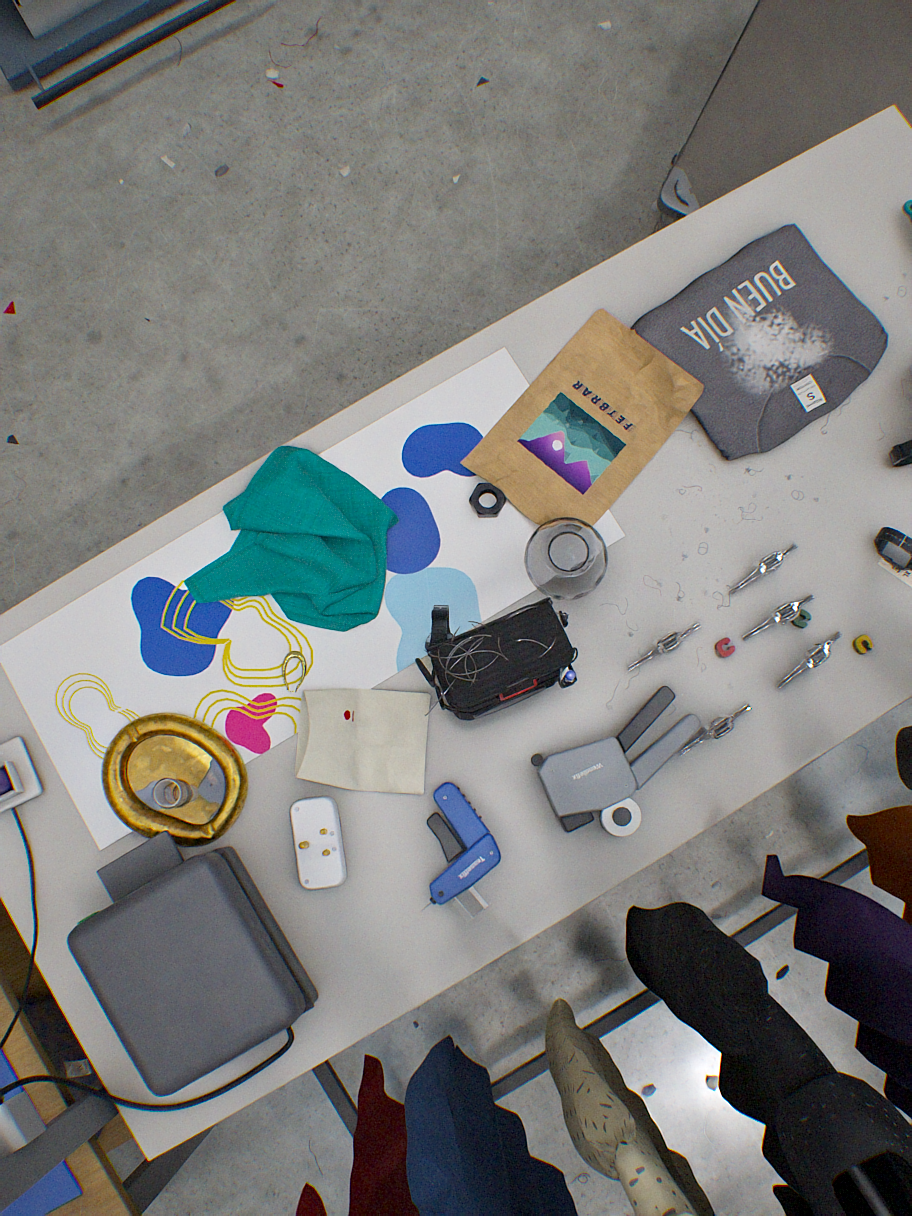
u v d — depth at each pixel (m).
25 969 2.118
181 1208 2.278
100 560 1.556
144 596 1.547
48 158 2.614
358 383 2.527
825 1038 2.322
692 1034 2.326
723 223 1.621
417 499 1.564
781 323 1.573
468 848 1.472
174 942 1.328
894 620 1.538
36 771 1.516
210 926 1.330
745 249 1.589
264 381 2.529
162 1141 1.446
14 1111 1.186
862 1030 1.405
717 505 1.562
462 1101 1.336
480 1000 2.339
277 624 1.541
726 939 1.019
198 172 2.604
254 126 2.620
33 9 2.491
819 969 2.343
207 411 2.520
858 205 1.625
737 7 2.661
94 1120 1.383
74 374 2.535
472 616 1.541
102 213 2.591
